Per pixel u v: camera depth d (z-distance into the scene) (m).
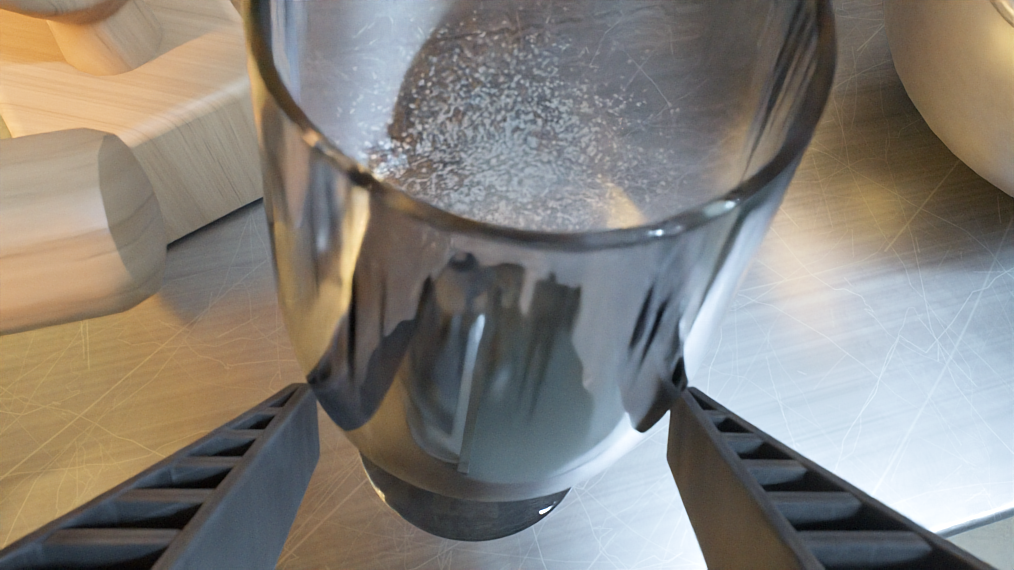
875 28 0.271
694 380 0.207
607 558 0.185
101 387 0.191
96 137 0.085
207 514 0.074
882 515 0.077
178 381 0.193
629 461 0.196
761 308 0.219
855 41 0.267
